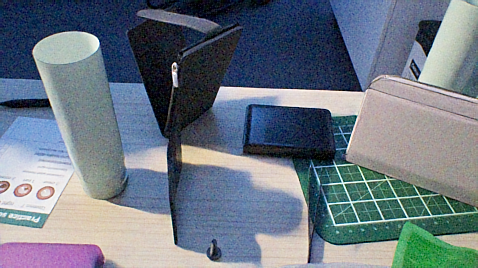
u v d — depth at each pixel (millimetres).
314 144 444
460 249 366
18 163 434
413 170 410
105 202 401
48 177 421
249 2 2505
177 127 393
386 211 400
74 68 297
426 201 411
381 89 376
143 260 355
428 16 1428
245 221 389
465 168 382
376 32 1528
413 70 1441
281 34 2211
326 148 441
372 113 394
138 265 351
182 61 362
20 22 2216
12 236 368
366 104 392
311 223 390
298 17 2372
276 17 2363
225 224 386
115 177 391
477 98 345
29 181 416
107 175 380
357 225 387
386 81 370
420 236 377
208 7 2348
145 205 399
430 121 370
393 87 370
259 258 360
